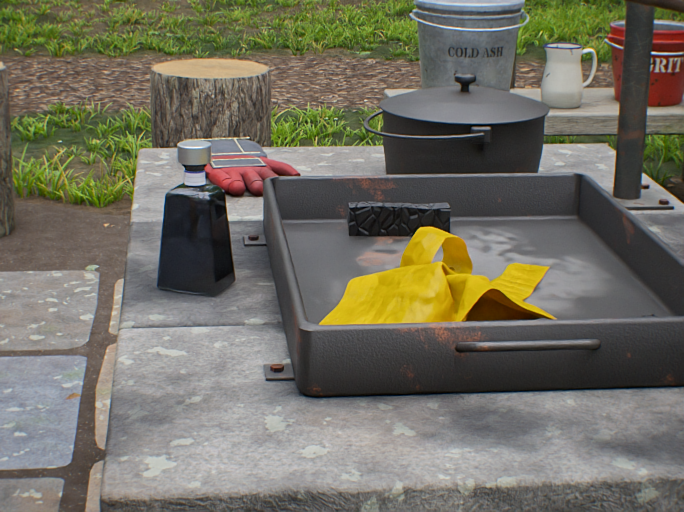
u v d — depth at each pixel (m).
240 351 1.550
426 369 1.430
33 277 3.378
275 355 1.540
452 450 1.316
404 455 1.304
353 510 1.250
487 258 1.851
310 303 1.674
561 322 1.434
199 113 3.671
